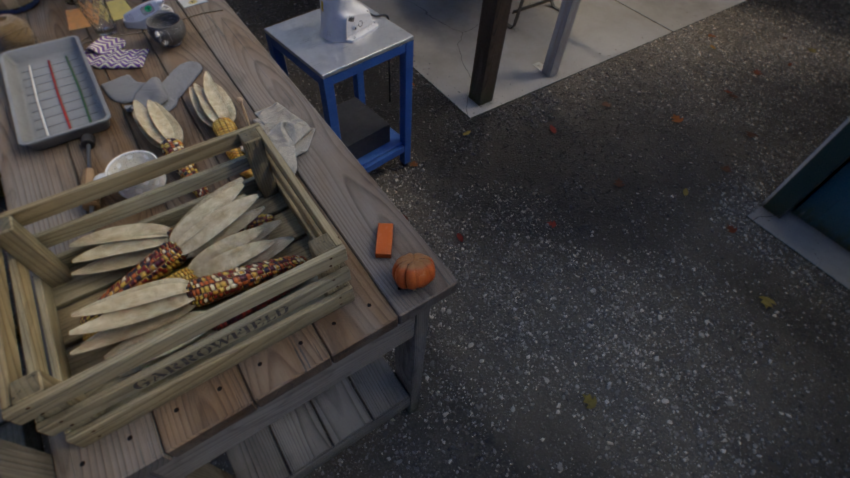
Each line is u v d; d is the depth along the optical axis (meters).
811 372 1.643
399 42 1.640
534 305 1.768
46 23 1.277
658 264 1.908
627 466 1.429
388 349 0.938
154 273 0.735
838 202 1.930
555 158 2.279
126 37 1.249
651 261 1.916
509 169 2.220
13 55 1.136
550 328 1.706
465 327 1.700
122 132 1.017
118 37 1.248
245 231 0.780
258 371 0.702
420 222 1.998
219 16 1.335
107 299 0.671
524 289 1.810
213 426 0.654
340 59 1.558
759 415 1.543
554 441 1.468
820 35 3.131
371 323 0.758
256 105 1.092
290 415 1.273
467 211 2.046
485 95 2.465
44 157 0.961
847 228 1.945
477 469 1.410
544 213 2.056
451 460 1.420
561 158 2.281
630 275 1.869
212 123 1.012
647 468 1.430
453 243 1.935
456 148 2.292
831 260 1.947
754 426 1.520
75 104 1.065
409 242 0.862
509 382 1.580
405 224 0.888
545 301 1.775
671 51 2.928
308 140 1.022
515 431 1.482
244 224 0.791
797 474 1.436
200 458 0.779
